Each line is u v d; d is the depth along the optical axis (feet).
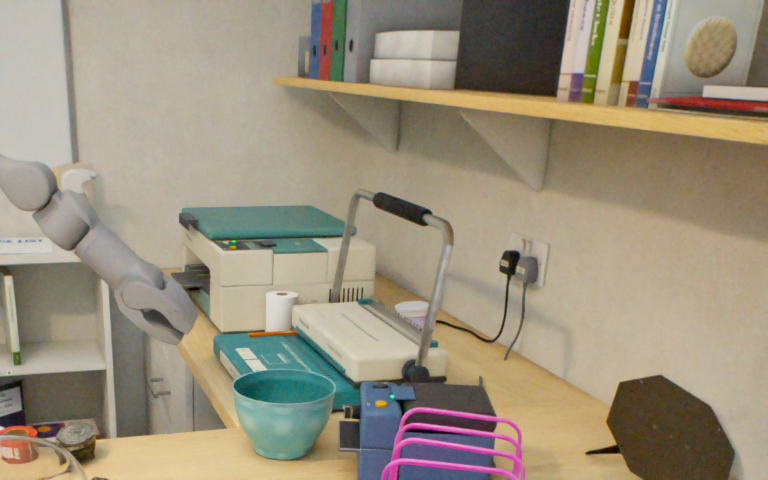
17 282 8.321
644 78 3.783
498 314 6.631
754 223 4.284
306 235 6.808
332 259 6.537
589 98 4.100
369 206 8.769
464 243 7.019
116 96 7.971
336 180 8.833
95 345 8.543
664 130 3.423
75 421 8.830
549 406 5.418
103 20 7.696
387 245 8.445
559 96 4.328
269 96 8.331
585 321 5.627
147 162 8.275
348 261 6.578
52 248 7.736
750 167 4.274
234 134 8.385
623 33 3.889
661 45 3.668
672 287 4.857
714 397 4.641
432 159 7.399
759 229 4.259
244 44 8.085
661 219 4.887
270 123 8.434
